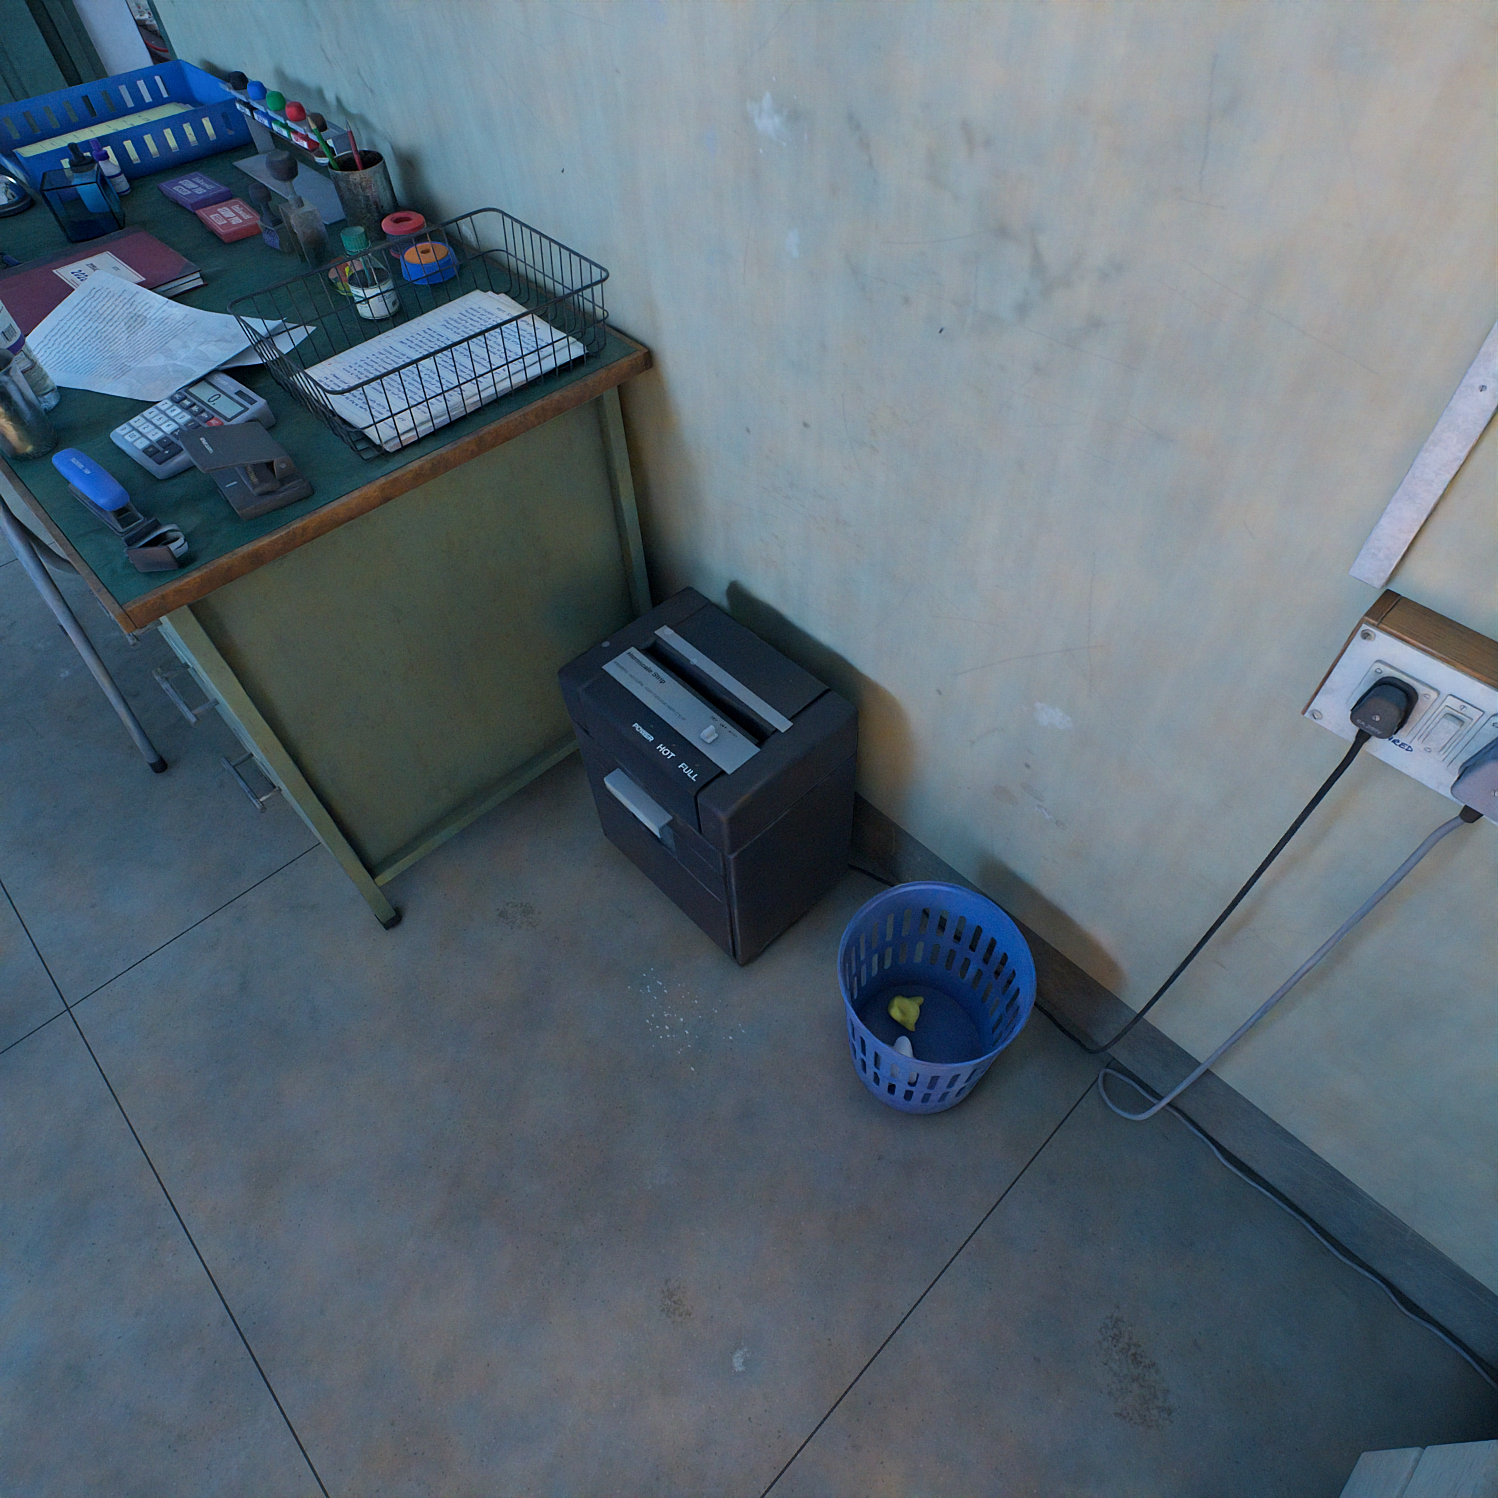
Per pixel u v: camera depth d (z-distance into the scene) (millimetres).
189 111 1621
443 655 1364
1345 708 763
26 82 2496
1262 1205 1300
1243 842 990
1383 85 564
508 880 1635
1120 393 803
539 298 1345
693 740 1234
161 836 1702
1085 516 902
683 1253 1275
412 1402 1177
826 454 1128
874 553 1168
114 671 1955
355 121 1513
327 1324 1230
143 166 1618
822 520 1207
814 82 850
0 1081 1433
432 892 1623
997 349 868
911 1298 1238
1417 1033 963
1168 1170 1330
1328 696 768
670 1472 1130
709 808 1177
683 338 1205
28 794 1764
